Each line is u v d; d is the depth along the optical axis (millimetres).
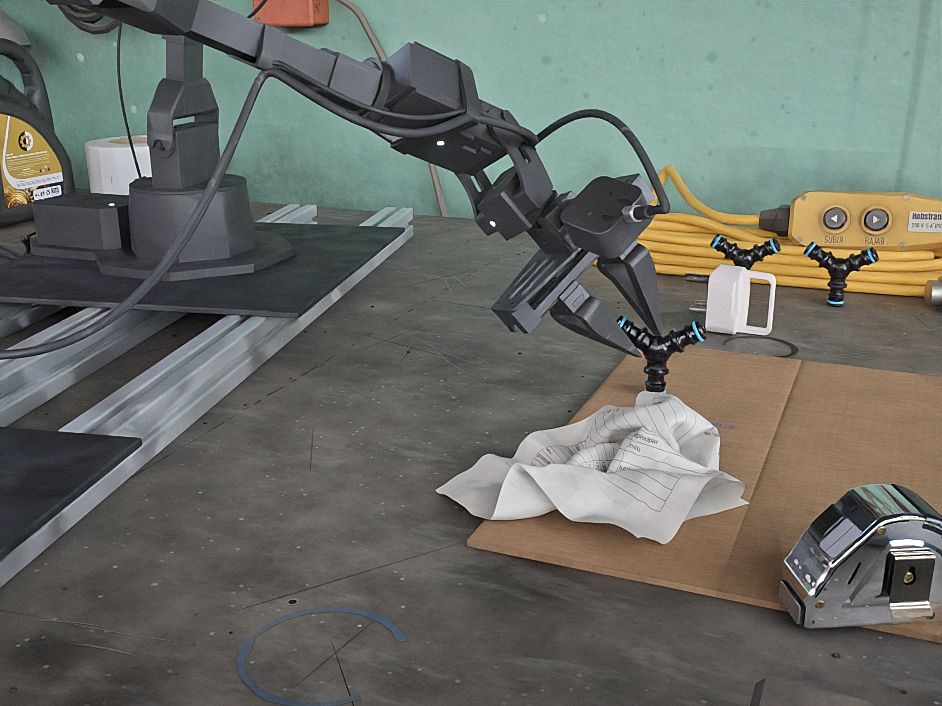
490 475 696
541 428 804
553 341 1008
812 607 531
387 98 691
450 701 491
